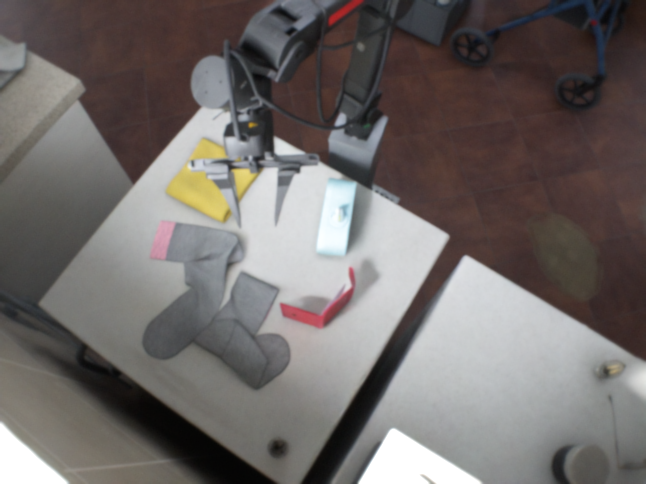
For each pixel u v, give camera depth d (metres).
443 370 0.909
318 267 0.973
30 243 1.235
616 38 2.313
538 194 1.987
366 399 1.413
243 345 0.900
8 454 0.410
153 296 0.950
